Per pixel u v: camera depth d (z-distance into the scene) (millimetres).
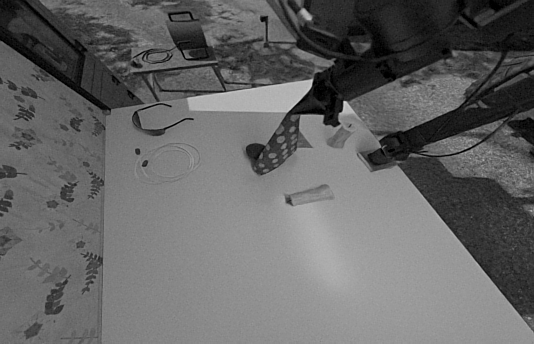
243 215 482
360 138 608
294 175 540
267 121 634
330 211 492
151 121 623
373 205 502
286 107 667
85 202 438
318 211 491
